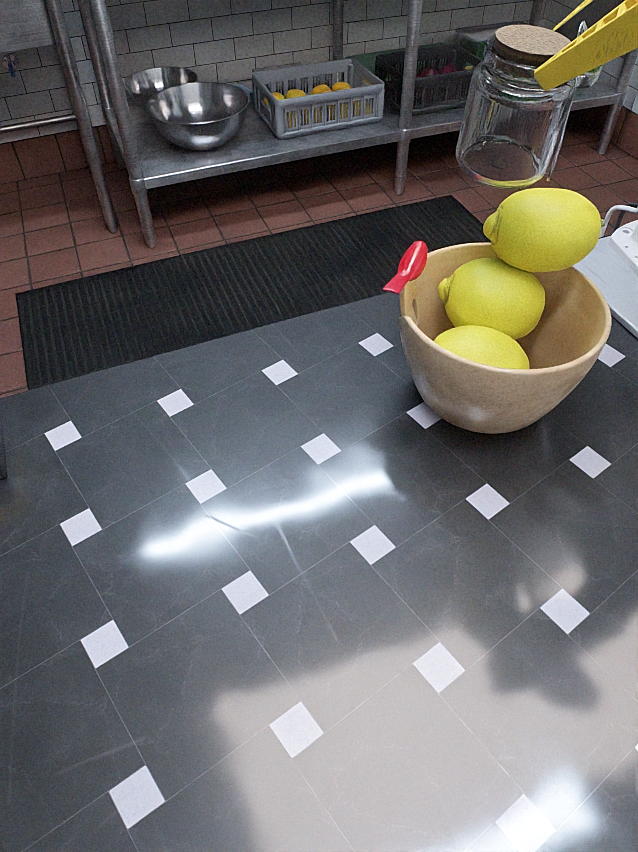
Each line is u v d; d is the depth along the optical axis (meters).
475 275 0.561
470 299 0.560
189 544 0.507
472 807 0.383
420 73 2.407
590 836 0.371
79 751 0.405
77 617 0.467
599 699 0.424
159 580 0.486
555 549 0.501
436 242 2.097
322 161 2.499
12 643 0.453
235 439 0.579
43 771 0.397
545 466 0.556
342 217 2.223
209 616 0.467
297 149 2.049
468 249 0.598
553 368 0.483
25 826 0.377
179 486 0.545
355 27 2.479
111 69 1.680
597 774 0.393
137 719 0.419
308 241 2.106
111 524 0.520
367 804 0.385
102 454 0.569
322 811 0.382
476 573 0.488
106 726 0.416
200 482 0.548
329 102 2.062
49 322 1.843
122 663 0.444
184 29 2.266
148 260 2.060
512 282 0.555
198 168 1.972
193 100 2.124
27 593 0.480
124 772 0.397
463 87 2.202
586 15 0.409
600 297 0.542
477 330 0.546
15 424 0.594
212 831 0.375
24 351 1.761
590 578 0.484
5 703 0.425
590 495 0.535
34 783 0.393
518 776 0.394
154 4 2.176
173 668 0.441
